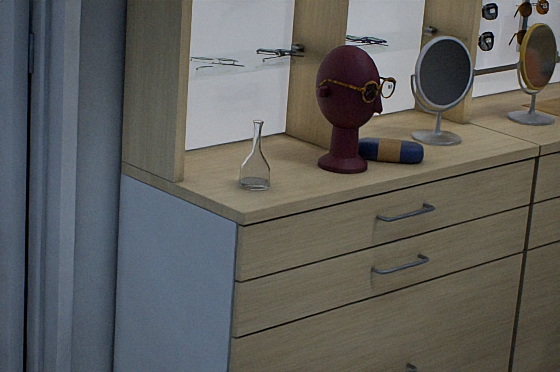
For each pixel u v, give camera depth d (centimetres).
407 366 360.6
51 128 325.1
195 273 322.4
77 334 343.0
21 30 322.1
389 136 370.9
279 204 313.8
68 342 340.2
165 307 332.6
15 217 334.9
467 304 371.2
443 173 348.9
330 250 329.6
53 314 337.0
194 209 319.0
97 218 337.5
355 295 340.0
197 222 318.9
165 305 332.4
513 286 382.9
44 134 325.9
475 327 376.3
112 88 330.0
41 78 322.2
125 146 333.7
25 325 377.8
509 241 376.1
